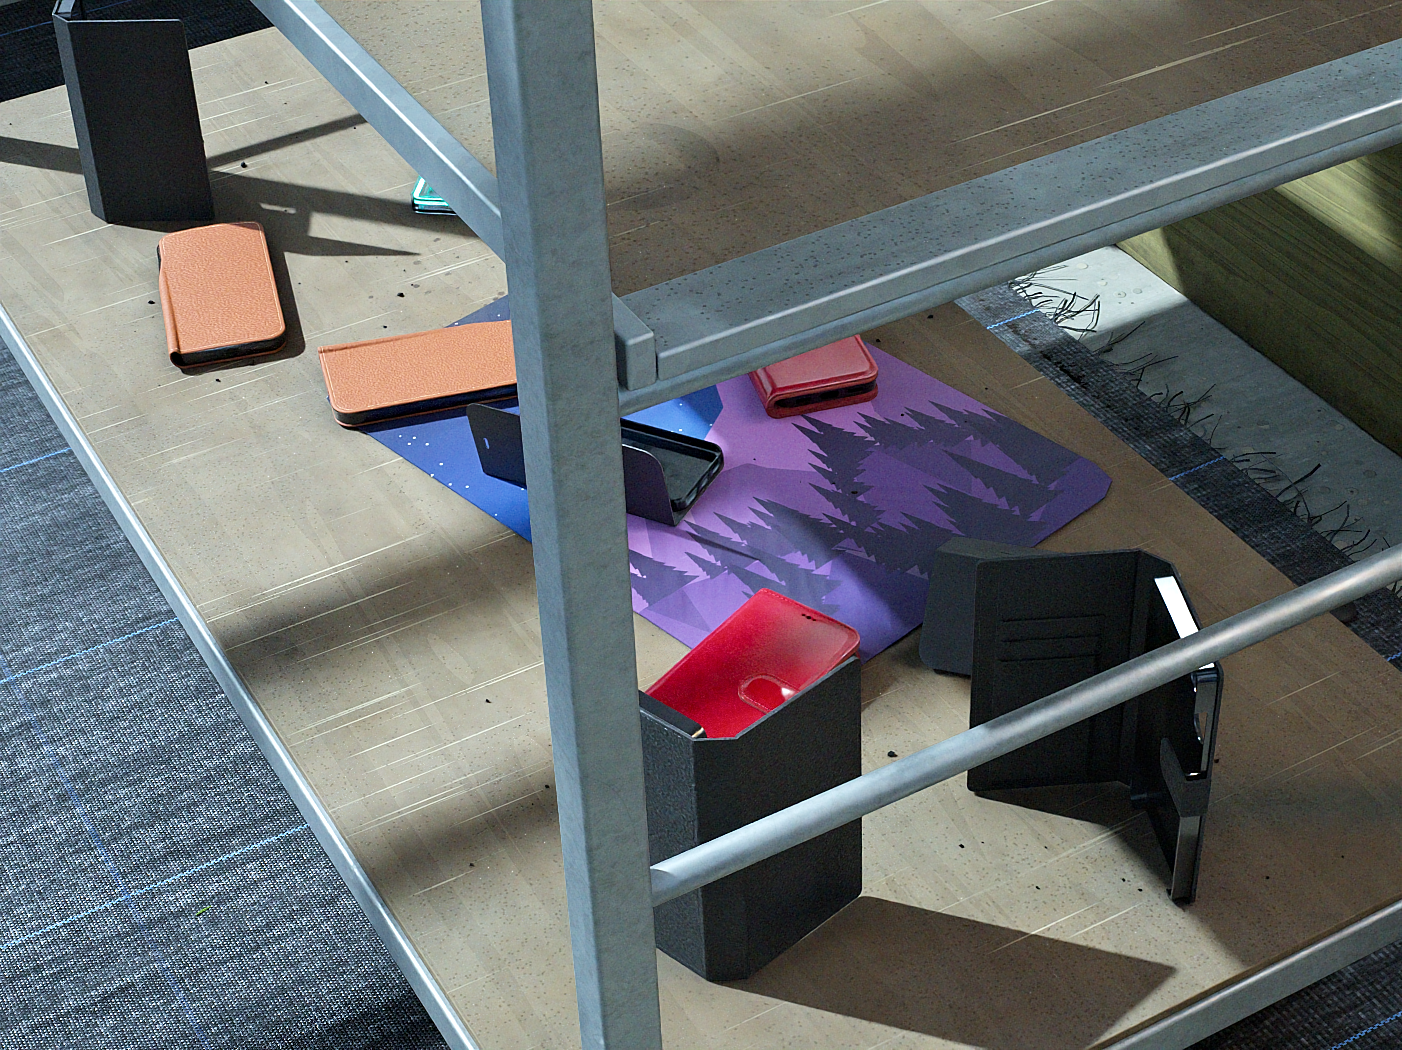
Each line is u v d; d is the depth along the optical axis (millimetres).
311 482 1679
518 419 1612
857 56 1052
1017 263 954
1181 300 2166
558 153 812
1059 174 970
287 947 1613
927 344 1781
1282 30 1058
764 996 1314
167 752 1762
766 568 1589
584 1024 1090
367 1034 1554
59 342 1823
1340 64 1032
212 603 1583
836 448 1685
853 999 1311
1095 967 1322
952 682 1501
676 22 1082
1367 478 1961
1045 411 1713
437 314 1834
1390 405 1967
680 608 1561
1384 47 1043
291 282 1875
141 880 1665
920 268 924
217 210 1961
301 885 1656
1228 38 1054
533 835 1413
